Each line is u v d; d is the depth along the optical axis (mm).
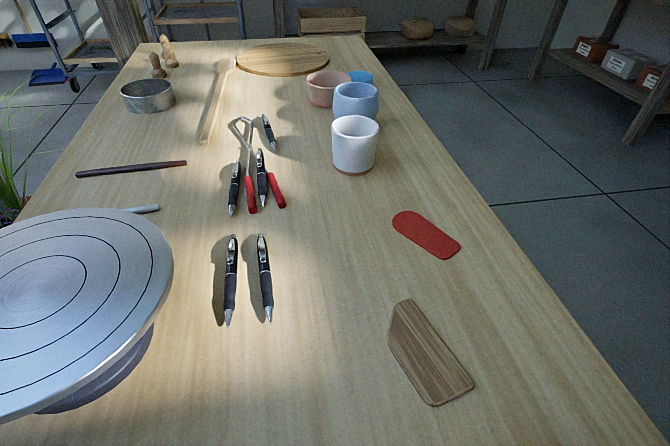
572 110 2585
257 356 366
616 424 323
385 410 329
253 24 3094
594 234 1644
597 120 2475
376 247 480
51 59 3017
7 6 2742
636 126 2165
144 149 653
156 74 887
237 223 511
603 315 1327
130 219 380
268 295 405
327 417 324
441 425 320
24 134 2244
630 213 1755
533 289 432
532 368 360
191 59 1000
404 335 378
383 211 534
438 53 3468
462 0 3245
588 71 2542
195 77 905
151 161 624
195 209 532
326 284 434
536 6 3385
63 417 322
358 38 1160
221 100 808
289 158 637
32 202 540
